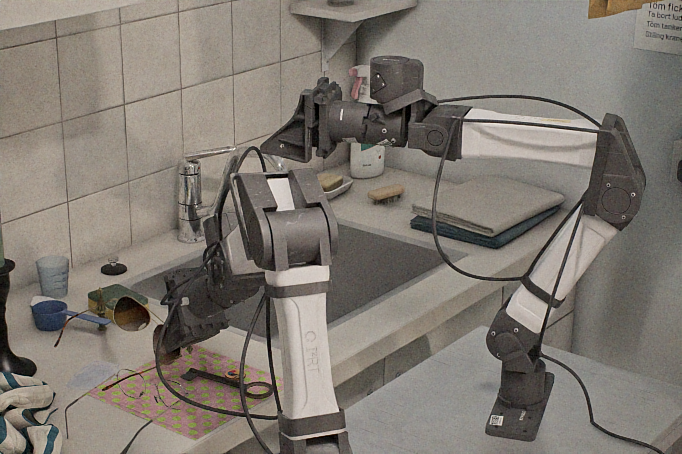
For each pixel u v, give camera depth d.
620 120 1.708
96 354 2.028
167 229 2.544
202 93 2.537
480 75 2.734
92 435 1.789
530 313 1.774
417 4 2.783
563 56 2.601
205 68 2.528
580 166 1.685
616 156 1.650
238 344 2.067
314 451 1.463
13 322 2.137
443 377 1.942
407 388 1.908
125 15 2.327
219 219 1.607
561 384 1.924
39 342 2.067
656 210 2.568
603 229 1.701
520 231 2.524
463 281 2.320
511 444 1.757
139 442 1.772
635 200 1.662
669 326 2.622
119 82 2.352
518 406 1.830
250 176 1.499
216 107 2.580
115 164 2.390
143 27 2.370
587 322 2.740
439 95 2.813
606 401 1.875
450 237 2.519
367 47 2.898
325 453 1.465
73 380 1.943
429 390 1.902
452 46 2.758
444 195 2.611
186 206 2.464
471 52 2.732
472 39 2.722
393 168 2.942
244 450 1.903
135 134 2.414
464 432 1.786
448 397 1.882
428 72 2.815
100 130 2.341
